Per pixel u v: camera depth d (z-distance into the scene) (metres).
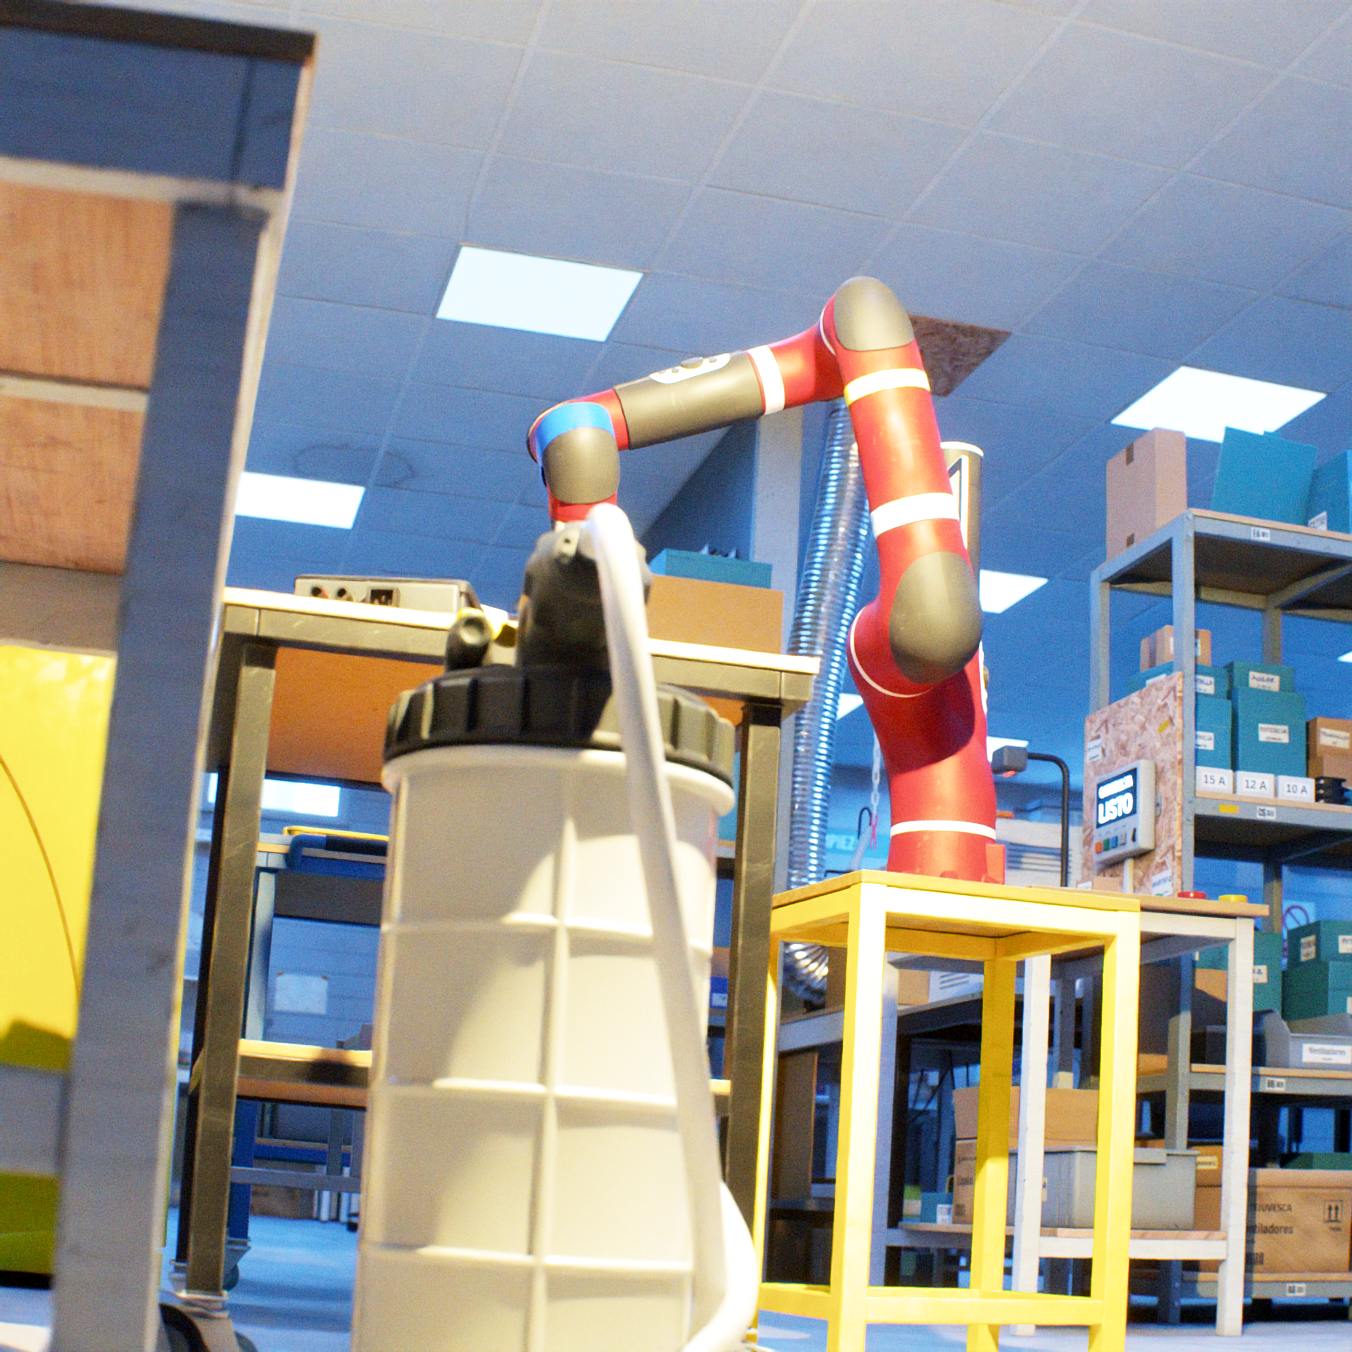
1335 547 5.142
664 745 1.598
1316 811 4.963
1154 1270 4.860
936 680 2.609
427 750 1.621
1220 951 5.251
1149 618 9.779
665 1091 1.564
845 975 6.269
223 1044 2.029
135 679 1.031
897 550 2.568
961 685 2.741
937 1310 2.409
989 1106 2.834
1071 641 10.248
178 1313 1.914
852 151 5.656
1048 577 9.260
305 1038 12.165
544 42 5.192
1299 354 6.728
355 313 6.922
